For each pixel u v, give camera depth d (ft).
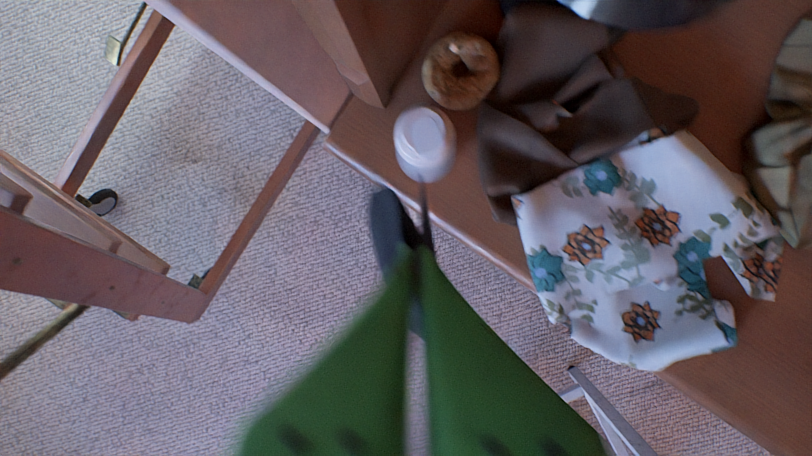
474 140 1.727
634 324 1.699
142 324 4.571
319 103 1.535
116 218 4.519
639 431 4.255
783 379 1.696
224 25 0.853
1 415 4.756
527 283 1.764
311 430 0.306
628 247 1.624
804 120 1.530
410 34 1.510
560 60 1.616
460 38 1.616
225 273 3.948
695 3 0.660
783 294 1.677
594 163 1.618
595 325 1.723
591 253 1.650
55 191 3.112
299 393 0.335
